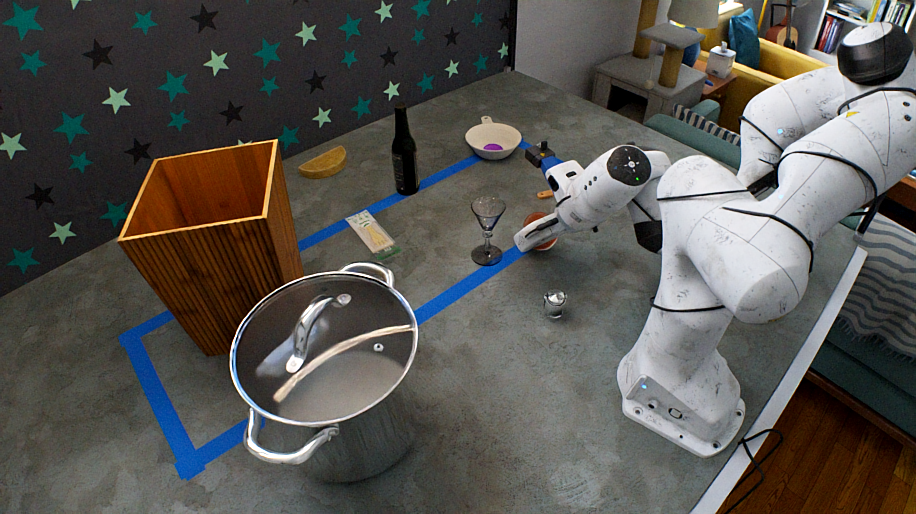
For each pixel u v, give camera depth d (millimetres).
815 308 923
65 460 708
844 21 3183
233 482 701
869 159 488
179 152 1135
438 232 1113
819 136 527
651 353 725
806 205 506
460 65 1606
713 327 637
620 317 926
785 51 2785
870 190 502
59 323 925
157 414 781
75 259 1069
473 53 1615
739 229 526
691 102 2218
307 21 1183
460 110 1536
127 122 1014
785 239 499
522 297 968
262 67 1169
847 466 1489
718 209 557
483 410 792
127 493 677
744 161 721
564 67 2154
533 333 904
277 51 1173
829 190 504
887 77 514
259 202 894
